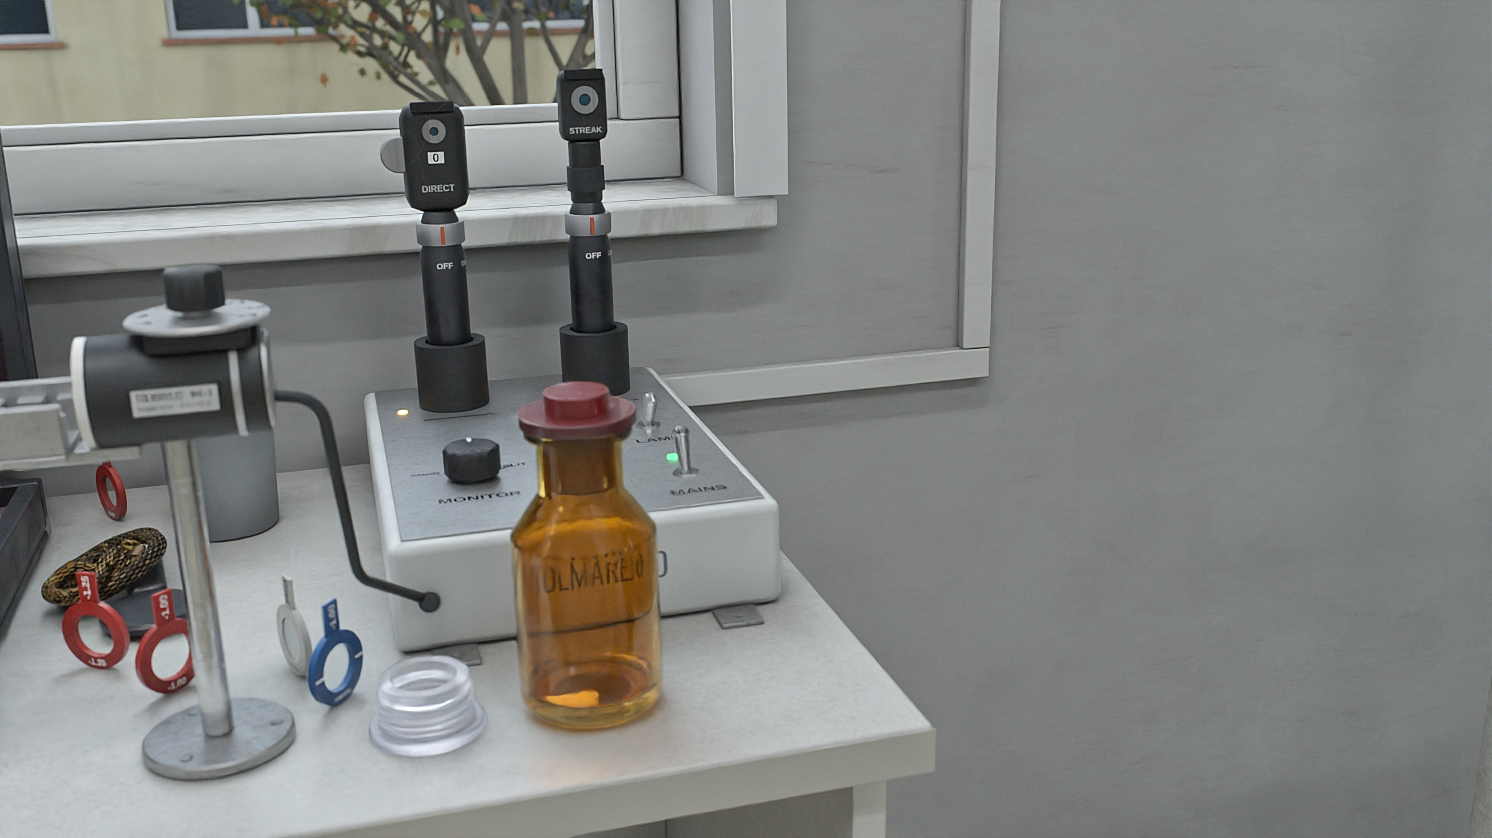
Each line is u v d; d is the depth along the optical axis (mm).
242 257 993
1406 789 1495
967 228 1161
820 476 1201
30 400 621
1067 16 1150
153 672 712
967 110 1137
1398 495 1383
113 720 698
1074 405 1252
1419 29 1247
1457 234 1318
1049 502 1272
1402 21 1240
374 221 1015
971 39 1118
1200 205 1233
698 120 1141
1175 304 1253
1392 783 1487
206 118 1103
